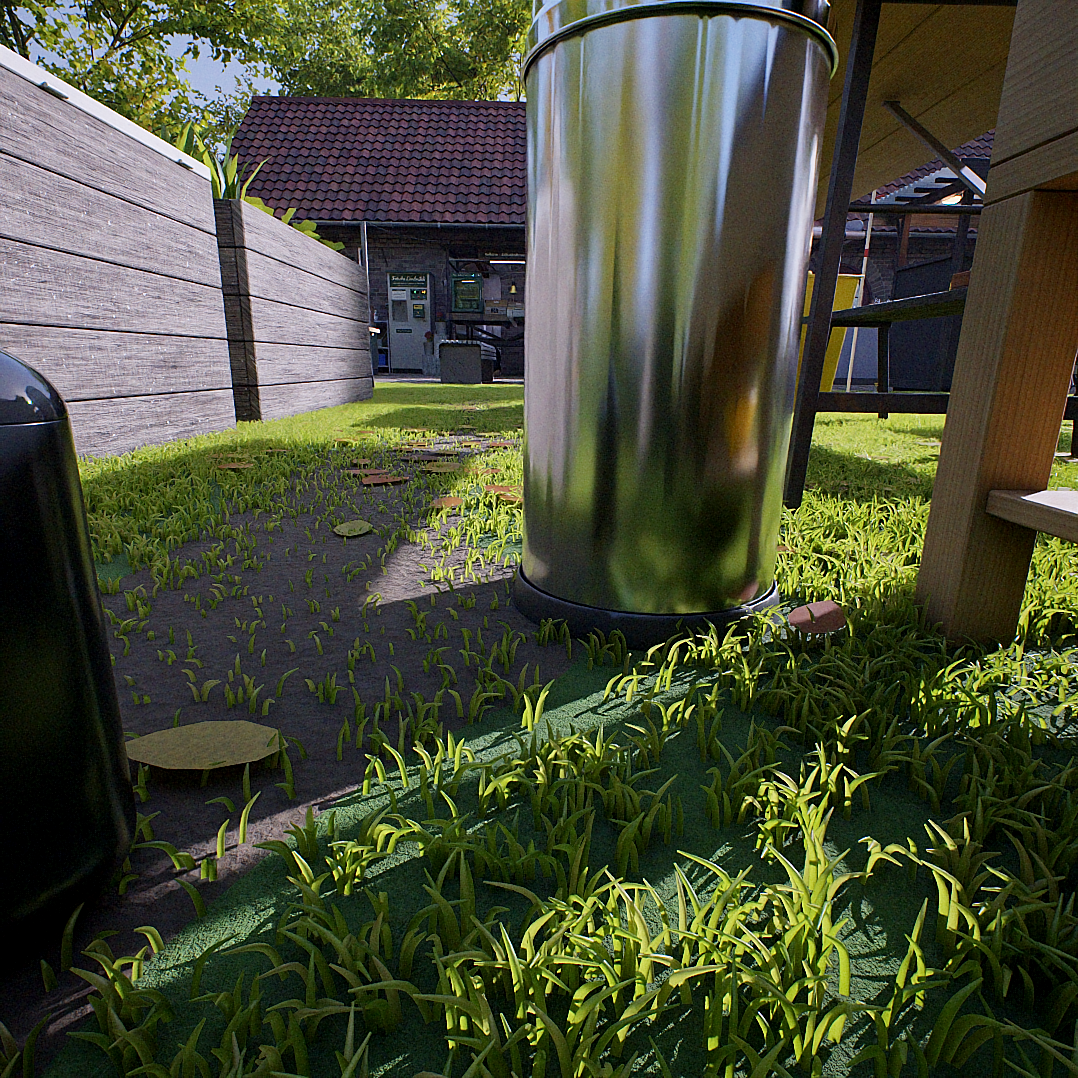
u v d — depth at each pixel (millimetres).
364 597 679
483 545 887
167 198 1701
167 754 384
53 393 242
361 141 14462
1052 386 525
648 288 502
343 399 3260
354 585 715
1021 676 533
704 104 467
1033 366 521
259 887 307
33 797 244
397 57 24618
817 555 744
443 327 11389
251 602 660
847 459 1627
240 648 555
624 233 498
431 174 13725
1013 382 524
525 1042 239
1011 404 528
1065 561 753
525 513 642
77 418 1380
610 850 334
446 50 25394
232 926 285
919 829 353
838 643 591
